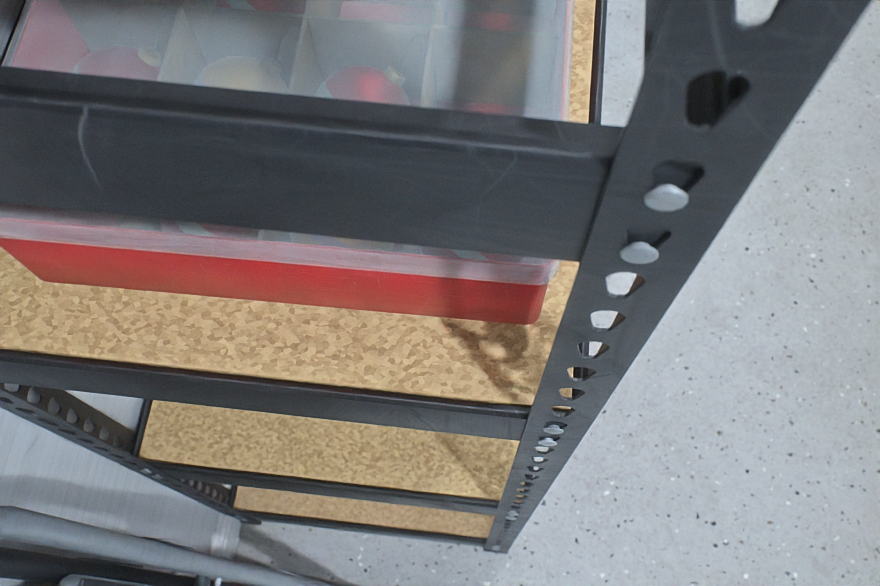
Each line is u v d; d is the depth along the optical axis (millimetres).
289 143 236
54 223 453
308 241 491
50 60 534
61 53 546
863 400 1469
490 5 619
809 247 1586
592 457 1426
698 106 257
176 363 522
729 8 165
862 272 1566
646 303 311
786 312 1533
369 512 1295
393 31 531
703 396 1469
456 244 287
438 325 533
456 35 529
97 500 868
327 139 232
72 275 523
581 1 637
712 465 1422
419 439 922
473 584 1343
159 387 540
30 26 508
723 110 237
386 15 626
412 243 290
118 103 237
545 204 253
